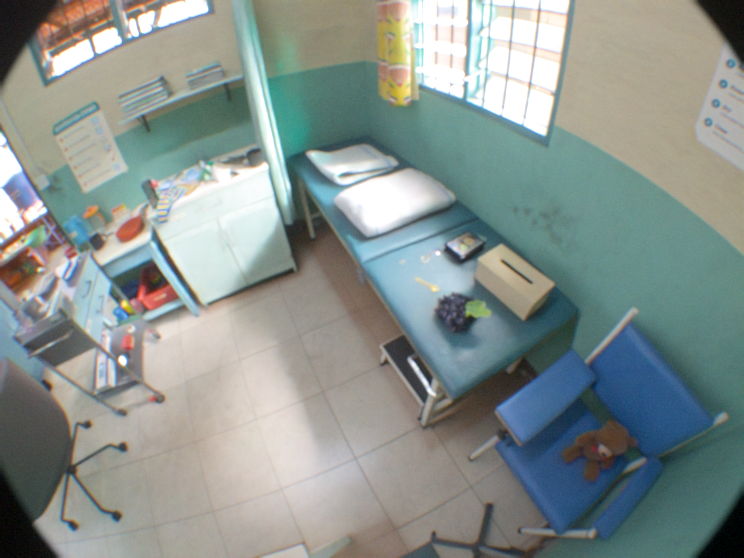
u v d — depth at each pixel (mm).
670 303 658
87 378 1552
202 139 1602
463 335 972
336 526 1093
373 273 1175
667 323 681
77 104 1004
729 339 474
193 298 2050
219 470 1253
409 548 1011
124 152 1361
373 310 1923
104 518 941
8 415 527
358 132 2109
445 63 5141
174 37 1099
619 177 704
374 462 1307
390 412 1481
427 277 1148
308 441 1384
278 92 1644
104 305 1218
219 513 1096
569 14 579
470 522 1070
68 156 1140
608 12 465
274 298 2022
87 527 871
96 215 1473
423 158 1680
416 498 1175
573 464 821
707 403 554
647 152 584
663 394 609
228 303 2007
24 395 647
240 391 1568
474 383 864
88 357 1674
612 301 882
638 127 577
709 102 360
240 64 1407
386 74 1415
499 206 1282
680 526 358
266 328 1859
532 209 1107
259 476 1249
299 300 2002
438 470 1261
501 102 1068
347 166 1599
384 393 1554
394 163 1689
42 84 795
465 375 876
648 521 491
